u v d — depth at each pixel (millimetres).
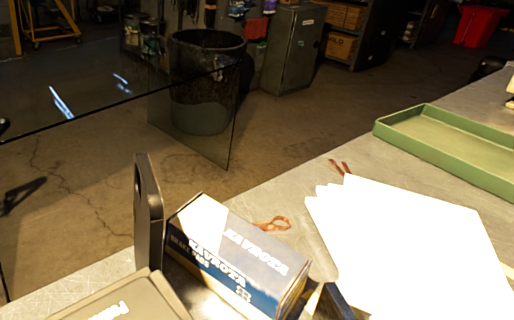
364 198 445
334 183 551
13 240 1645
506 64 3151
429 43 4839
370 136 684
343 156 620
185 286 386
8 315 353
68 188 1991
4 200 1891
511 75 1011
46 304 364
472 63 4128
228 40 2602
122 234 1690
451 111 790
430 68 3940
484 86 930
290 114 2857
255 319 344
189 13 3511
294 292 340
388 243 379
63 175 2097
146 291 238
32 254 1574
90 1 5807
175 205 1877
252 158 2283
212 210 420
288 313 353
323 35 4011
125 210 1838
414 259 361
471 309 313
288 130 2619
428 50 4589
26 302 366
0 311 357
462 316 307
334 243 417
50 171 2130
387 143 661
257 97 3150
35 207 1847
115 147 2382
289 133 2580
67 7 5639
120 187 2006
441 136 681
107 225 1741
